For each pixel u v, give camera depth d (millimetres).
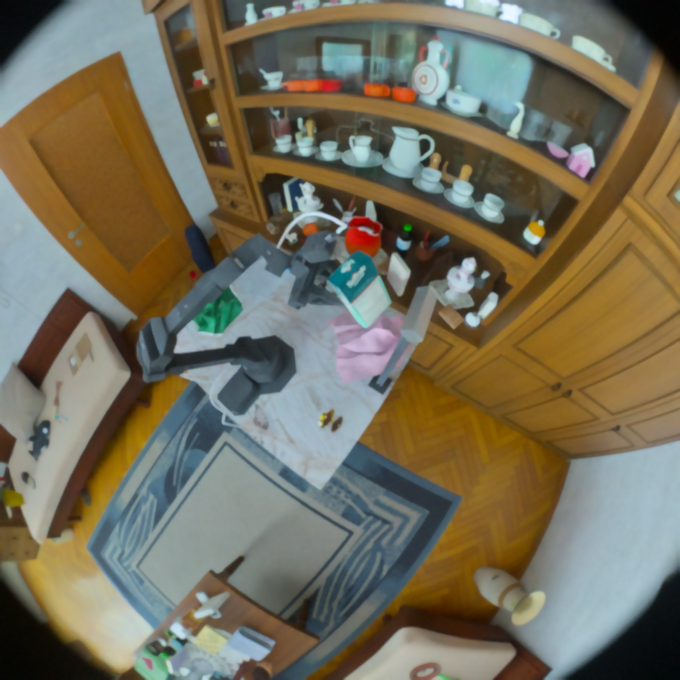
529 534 921
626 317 370
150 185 1329
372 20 302
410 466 1266
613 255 321
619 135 188
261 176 1059
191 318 402
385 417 1420
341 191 1253
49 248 833
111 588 591
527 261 638
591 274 398
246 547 1008
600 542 428
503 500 1087
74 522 779
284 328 847
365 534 1067
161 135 1168
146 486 1135
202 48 473
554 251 544
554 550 682
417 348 1278
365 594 854
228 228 1450
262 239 395
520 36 175
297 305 441
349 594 858
